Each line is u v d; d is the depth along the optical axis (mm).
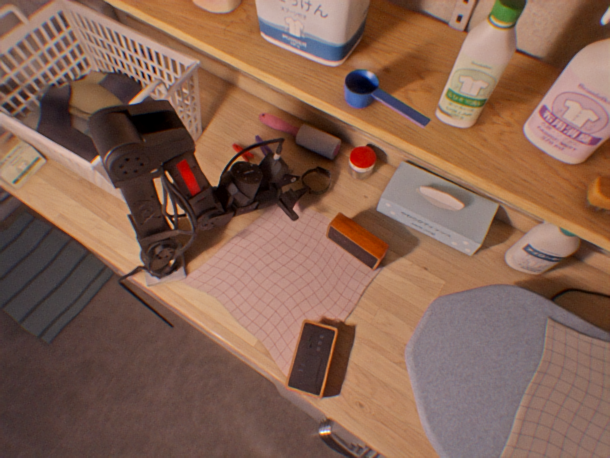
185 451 1486
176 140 559
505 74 615
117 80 1010
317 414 1133
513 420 684
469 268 894
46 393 1573
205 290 868
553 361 725
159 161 572
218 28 659
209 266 893
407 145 561
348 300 860
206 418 1534
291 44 624
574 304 859
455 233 867
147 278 865
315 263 897
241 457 1478
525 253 831
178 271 872
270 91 1061
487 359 727
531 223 897
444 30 658
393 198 903
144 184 617
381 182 992
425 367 721
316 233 929
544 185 528
